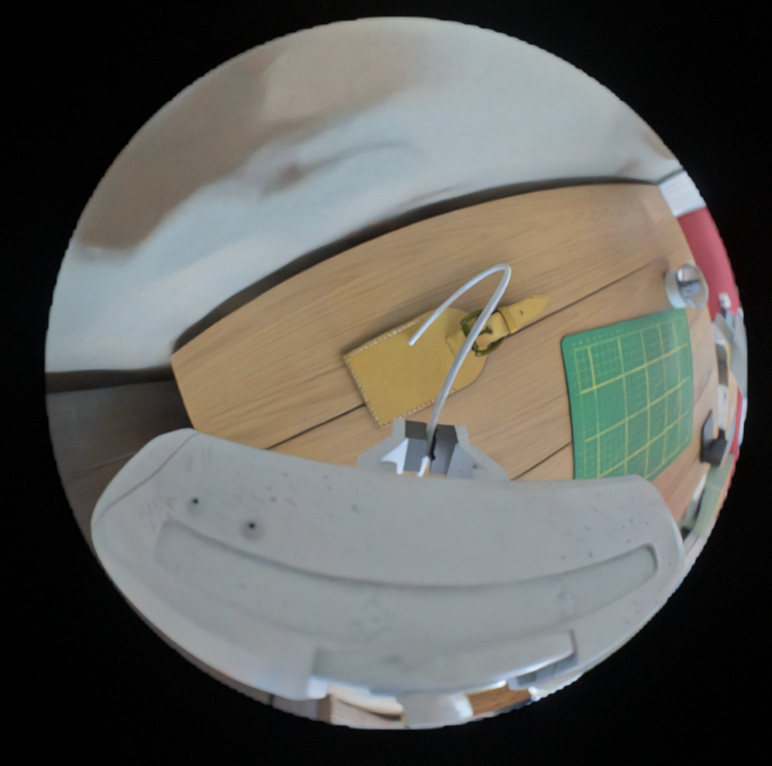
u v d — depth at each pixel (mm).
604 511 66
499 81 78
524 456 234
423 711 202
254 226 148
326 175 134
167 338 209
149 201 70
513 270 228
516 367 231
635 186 235
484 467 100
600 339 232
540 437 234
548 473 236
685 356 242
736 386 618
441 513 68
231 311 250
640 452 240
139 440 180
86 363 121
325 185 144
